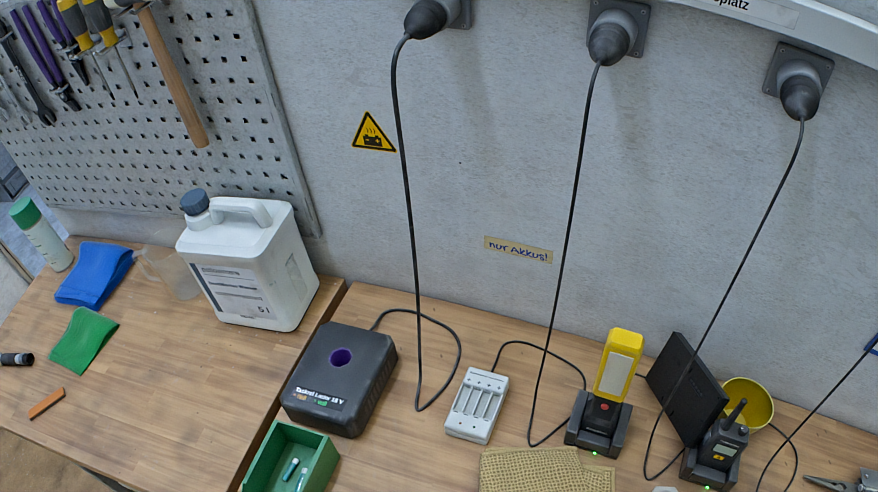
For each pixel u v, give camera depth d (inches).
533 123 25.77
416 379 39.20
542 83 23.45
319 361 36.77
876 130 18.91
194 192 32.55
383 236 37.37
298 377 36.33
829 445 36.94
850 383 33.98
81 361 40.69
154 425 38.32
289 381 36.23
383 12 21.75
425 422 37.89
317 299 42.28
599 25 18.14
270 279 35.63
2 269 74.89
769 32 17.26
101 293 42.35
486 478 35.03
